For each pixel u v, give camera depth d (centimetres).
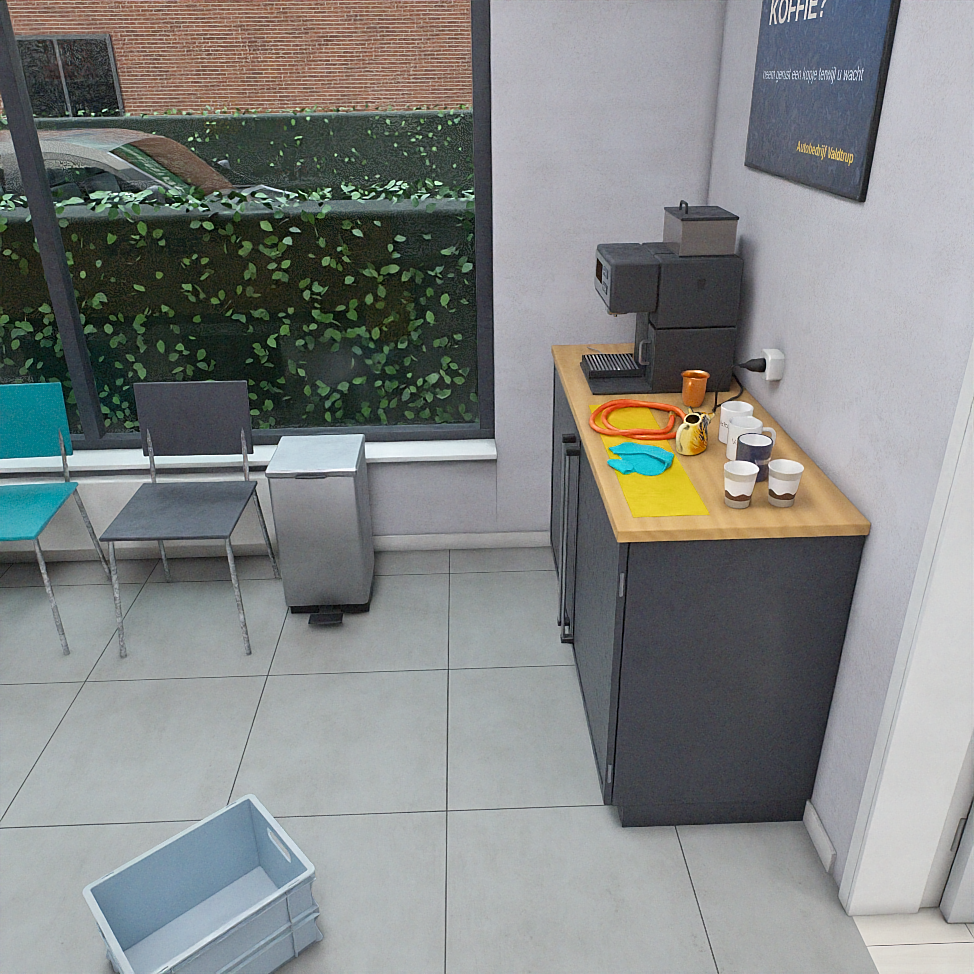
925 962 186.9
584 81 277.4
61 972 188.1
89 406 331.0
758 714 205.5
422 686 273.5
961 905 191.8
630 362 272.0
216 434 305.0
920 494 162.1
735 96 262.4
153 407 301.8
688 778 213.9
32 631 304.6
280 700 268.6
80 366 323.8
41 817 227.7
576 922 196.9
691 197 294.5
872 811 183.2
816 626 194.5
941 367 153.8
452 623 304.6
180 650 293.0
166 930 195.5
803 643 196.5
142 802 231.7
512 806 228.2
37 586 331.7
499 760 243.5
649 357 257.1
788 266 223.9
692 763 211.8
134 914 189.9
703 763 211.9
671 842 216.7
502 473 338.8
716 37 273.1
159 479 324.9
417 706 264.9
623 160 288.5
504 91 278.0
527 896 203.3
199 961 170.1
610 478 204.0
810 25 202.6
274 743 251.3
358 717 260.8
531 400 325.5
